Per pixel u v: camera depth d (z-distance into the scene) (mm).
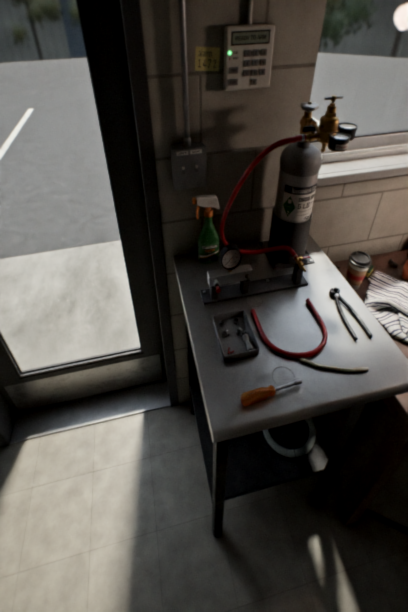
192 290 1094
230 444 1414
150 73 896
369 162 1265
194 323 988
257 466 1347
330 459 1258
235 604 1247
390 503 1473
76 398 1850
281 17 890
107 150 1129
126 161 1165
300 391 817
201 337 949
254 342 922
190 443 1687
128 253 1385
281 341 931
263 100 1004
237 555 1352
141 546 1382
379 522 1423
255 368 869
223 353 877
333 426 1732
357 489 1288
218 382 841
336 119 832
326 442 1673
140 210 1285
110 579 1308
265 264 1185
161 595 1270
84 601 1264
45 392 1762
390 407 1060
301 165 972
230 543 1382
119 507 1487
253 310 999
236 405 794
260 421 765
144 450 1667
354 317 991
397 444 1023
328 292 1072
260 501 1491
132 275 1455
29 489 1549
